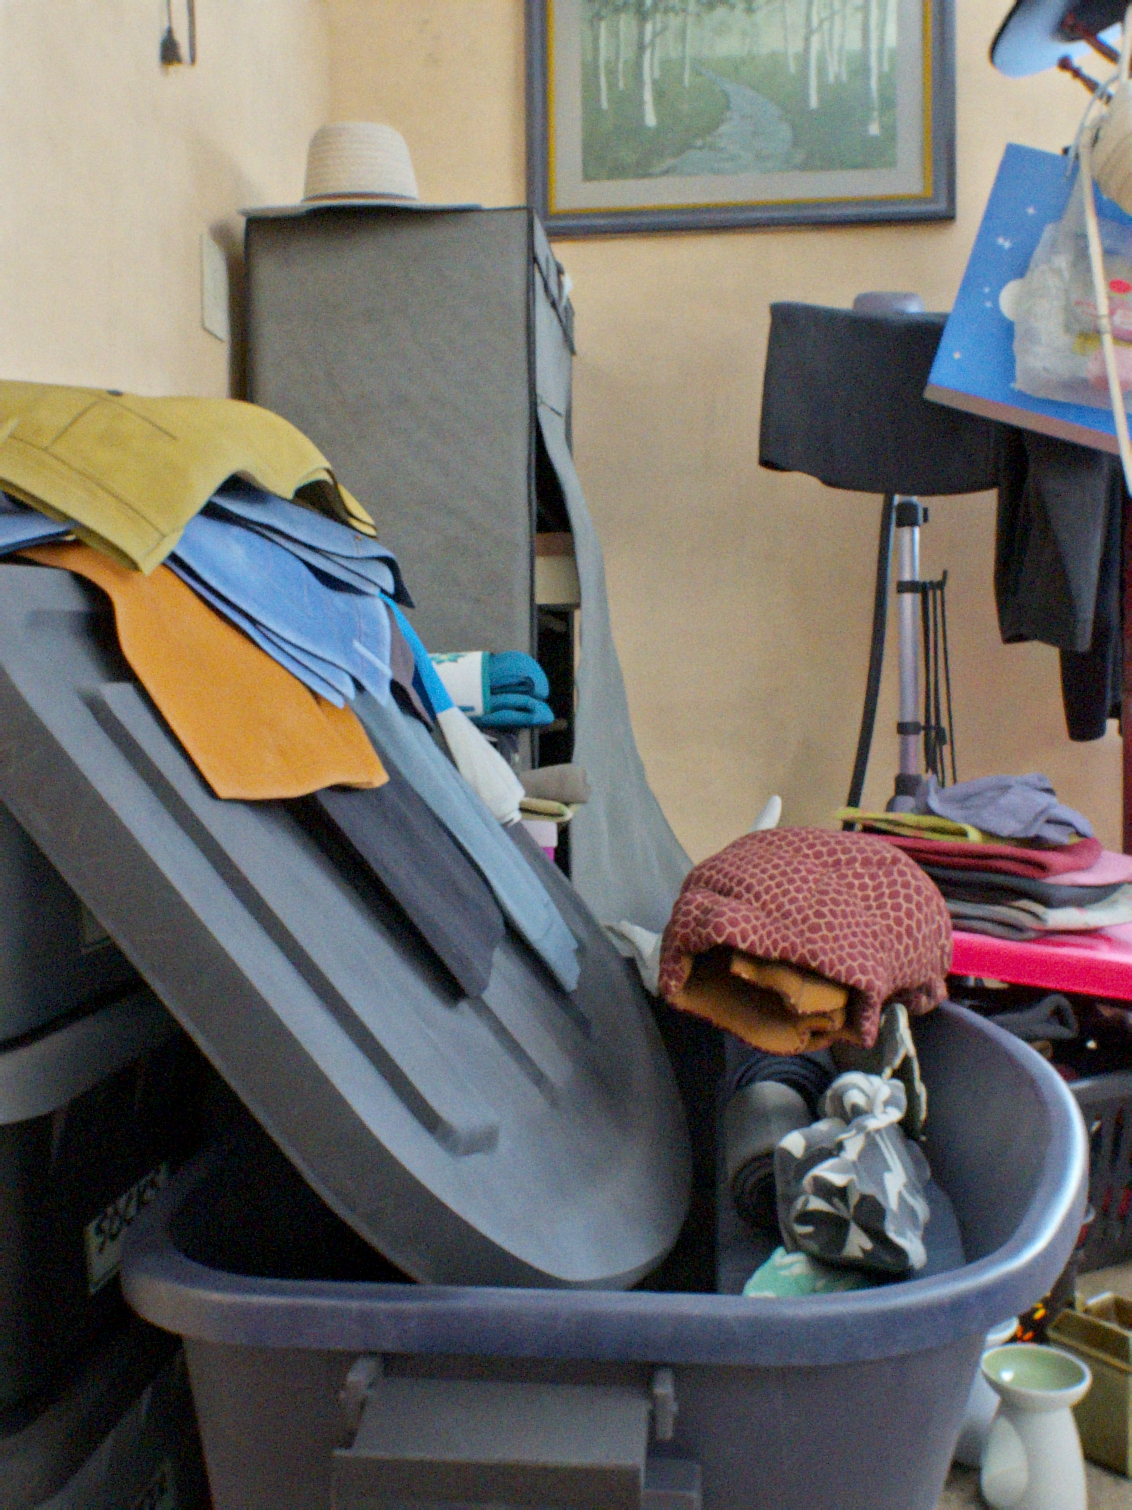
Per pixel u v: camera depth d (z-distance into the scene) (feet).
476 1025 3.671
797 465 7.600
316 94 8.735
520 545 6.913
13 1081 2.893
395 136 6.874
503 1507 2.277
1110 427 6.722
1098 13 7.523
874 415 7.683
